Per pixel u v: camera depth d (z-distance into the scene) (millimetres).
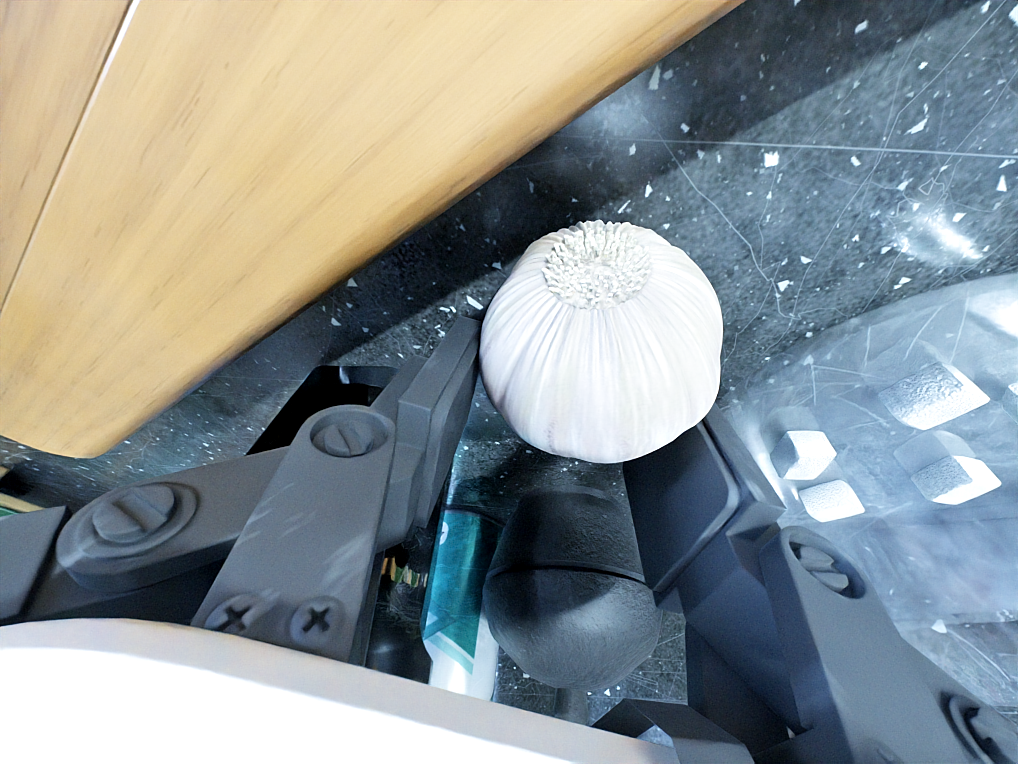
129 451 202
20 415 109
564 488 176
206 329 74
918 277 85
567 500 167
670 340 53
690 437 69
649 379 52
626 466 96
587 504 165
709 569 57
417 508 65
